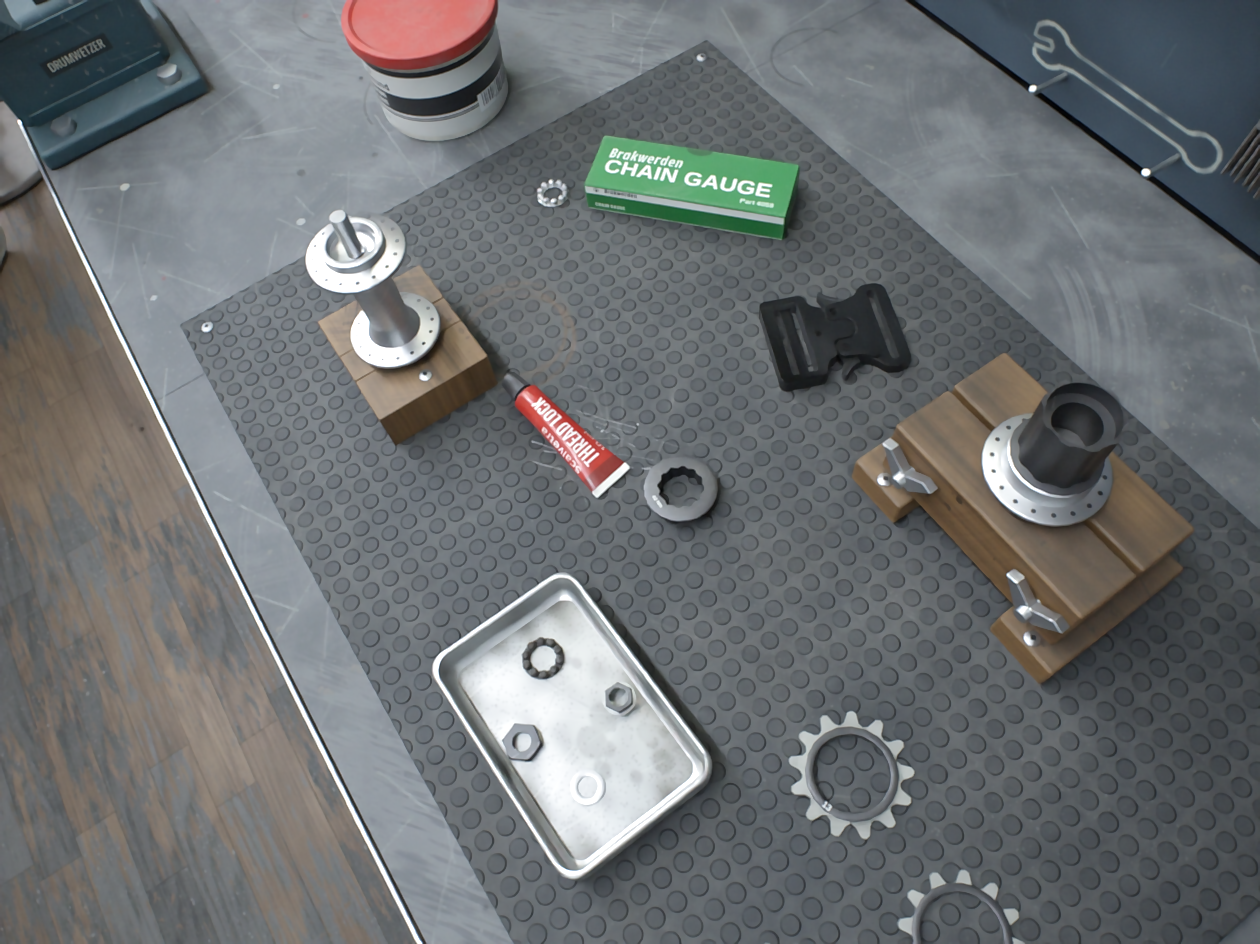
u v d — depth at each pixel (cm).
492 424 53.1
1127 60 53.5
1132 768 41.8
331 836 124.4
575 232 59.2
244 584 50.5
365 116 66.4
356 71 68.7
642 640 46.6
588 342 55.2
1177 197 56.9
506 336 55.9
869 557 47.6
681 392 53.0
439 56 57.8
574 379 54.1
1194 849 40.1
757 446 51.0
